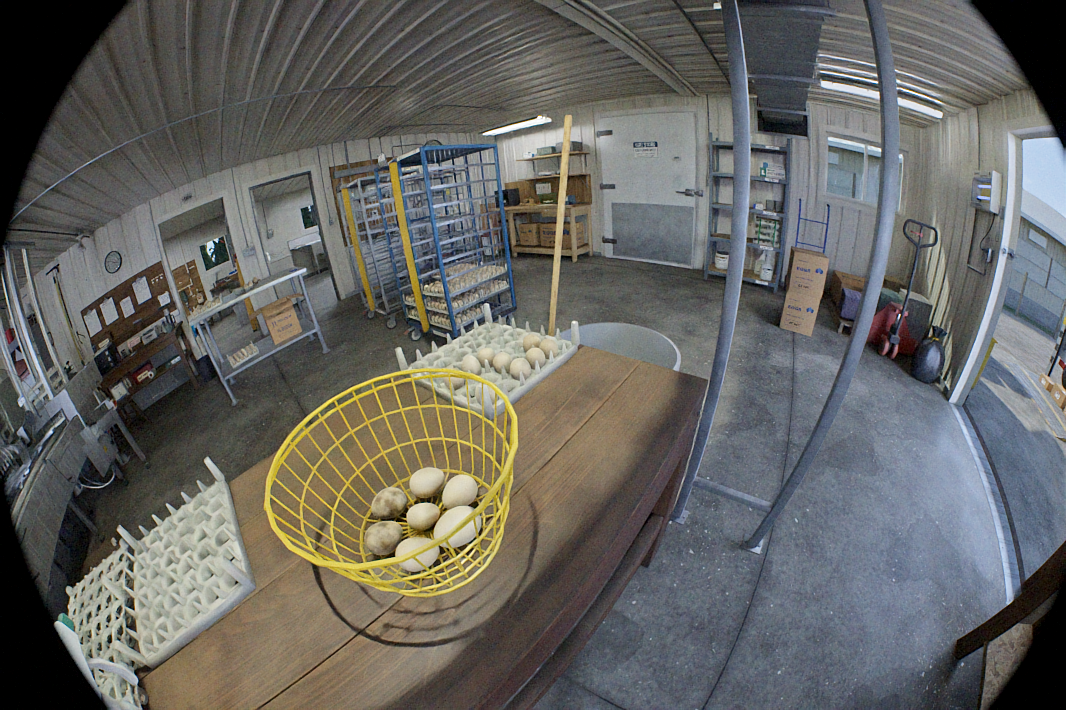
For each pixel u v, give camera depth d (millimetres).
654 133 3444
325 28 906
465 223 5936
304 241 6748
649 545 780
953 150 938
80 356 1132
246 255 3005
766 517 887
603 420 584
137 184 1126
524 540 390
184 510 327
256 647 207
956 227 1187
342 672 217
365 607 297
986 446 832
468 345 841
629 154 3797
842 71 1223
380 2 865
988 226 734
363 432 595
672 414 579
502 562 363
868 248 2535
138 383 1838
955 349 1279
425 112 3330
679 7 1068
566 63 2241
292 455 535
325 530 393
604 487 456
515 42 1746
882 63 214
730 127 2936
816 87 1748
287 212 6132
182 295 4347
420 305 2379
